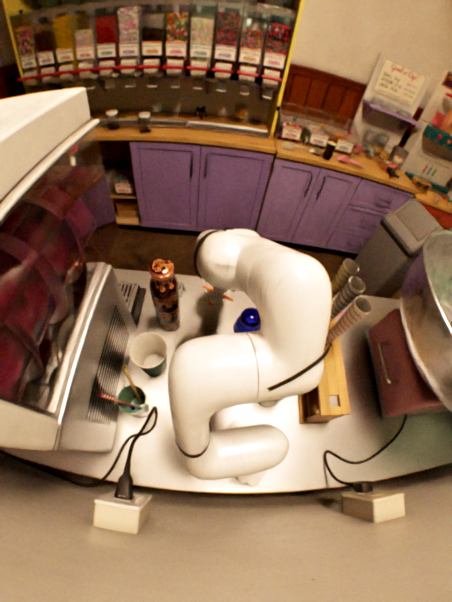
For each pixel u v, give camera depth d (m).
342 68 1.331
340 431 0.624
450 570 0.119
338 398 0.556
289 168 1.518
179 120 1.504
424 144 1.502
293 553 0.232
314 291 0.219
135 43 1.021
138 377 0.651
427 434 0.626
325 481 0.545
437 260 0.629
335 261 2.165
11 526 0.183
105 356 0.478
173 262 1.928
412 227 1.407
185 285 0.841
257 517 0.410
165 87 1.484
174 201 1.780
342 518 0.358
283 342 0.232
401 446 0.603
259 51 1.074
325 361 0.603
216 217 1.899
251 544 0.269
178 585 0.155
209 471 0.318
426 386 0.528
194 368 0.230
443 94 1.203
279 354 0.237
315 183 1.589
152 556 0.209
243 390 0.233
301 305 0.218
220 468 0.325
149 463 0.533
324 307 0.226
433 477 0.563
